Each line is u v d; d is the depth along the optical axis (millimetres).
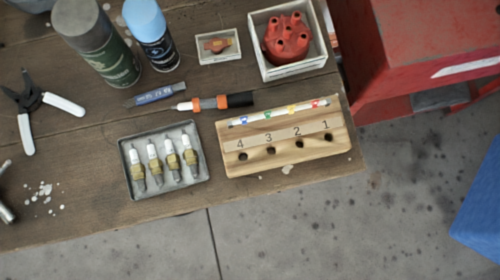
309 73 733
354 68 941
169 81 733
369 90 901
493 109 1643
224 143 673
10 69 739
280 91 728
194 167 687
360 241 1564
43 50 744
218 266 1558
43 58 742
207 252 1561
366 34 825
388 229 1570
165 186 701
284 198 1592
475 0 763
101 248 1567
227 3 756
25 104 719
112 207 697
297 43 689
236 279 1544
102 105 727
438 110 1644
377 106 1431
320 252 1558
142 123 721
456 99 1412
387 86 883
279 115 680
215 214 1584
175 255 1560
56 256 1563
